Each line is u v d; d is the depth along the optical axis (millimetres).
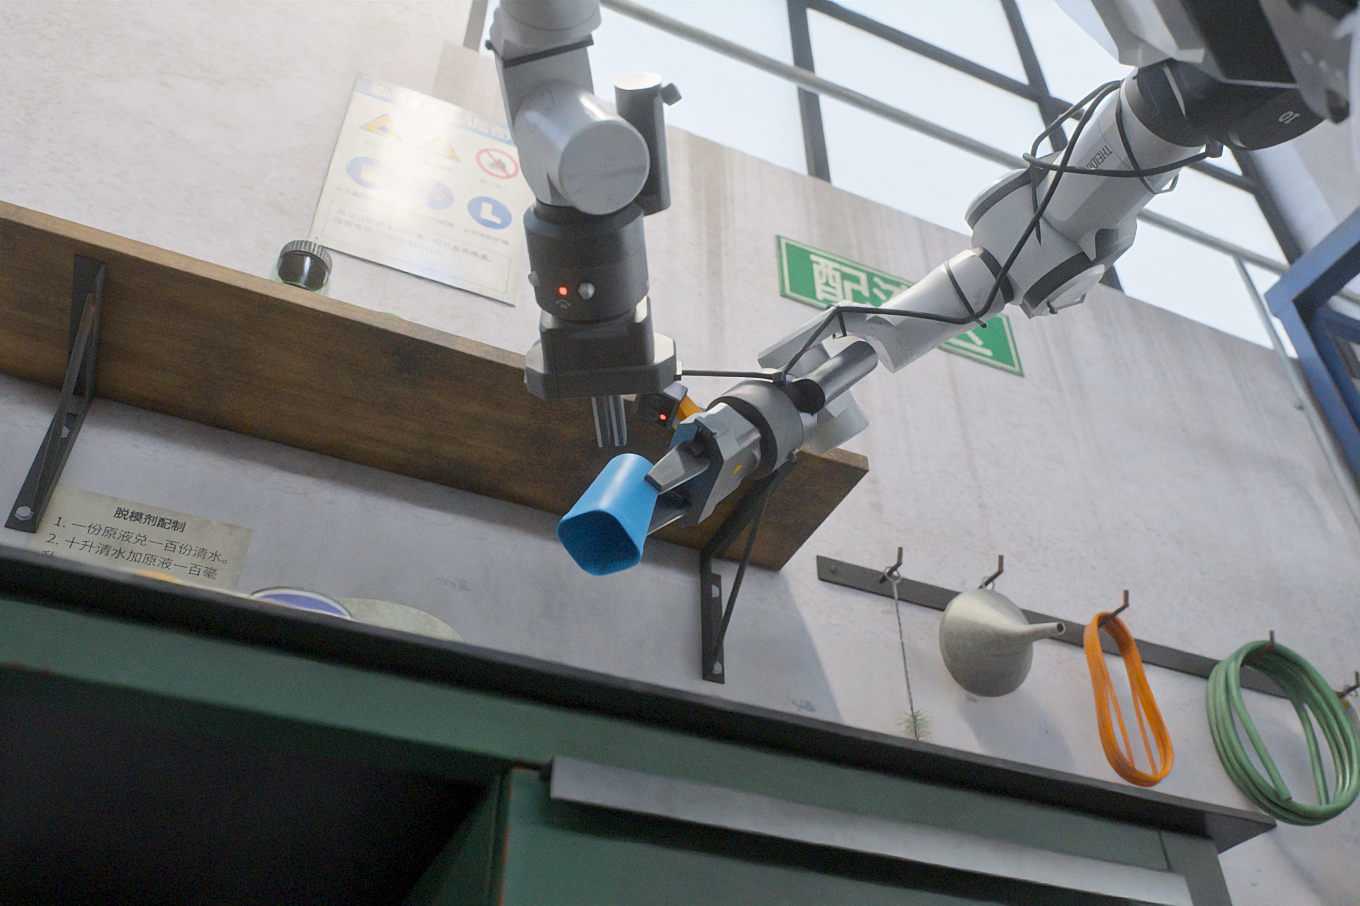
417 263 1681
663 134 841
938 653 1638
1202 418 2314
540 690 668
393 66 1944
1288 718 1862
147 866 872
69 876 888
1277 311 2688
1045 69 3449
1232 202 3414
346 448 1410
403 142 1830
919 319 1156
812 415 1120
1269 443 2361
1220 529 2105
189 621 613
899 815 727
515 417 1367
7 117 1543
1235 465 2257
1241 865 1628
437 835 827
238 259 1556
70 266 1193
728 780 692
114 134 1601
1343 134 3724
